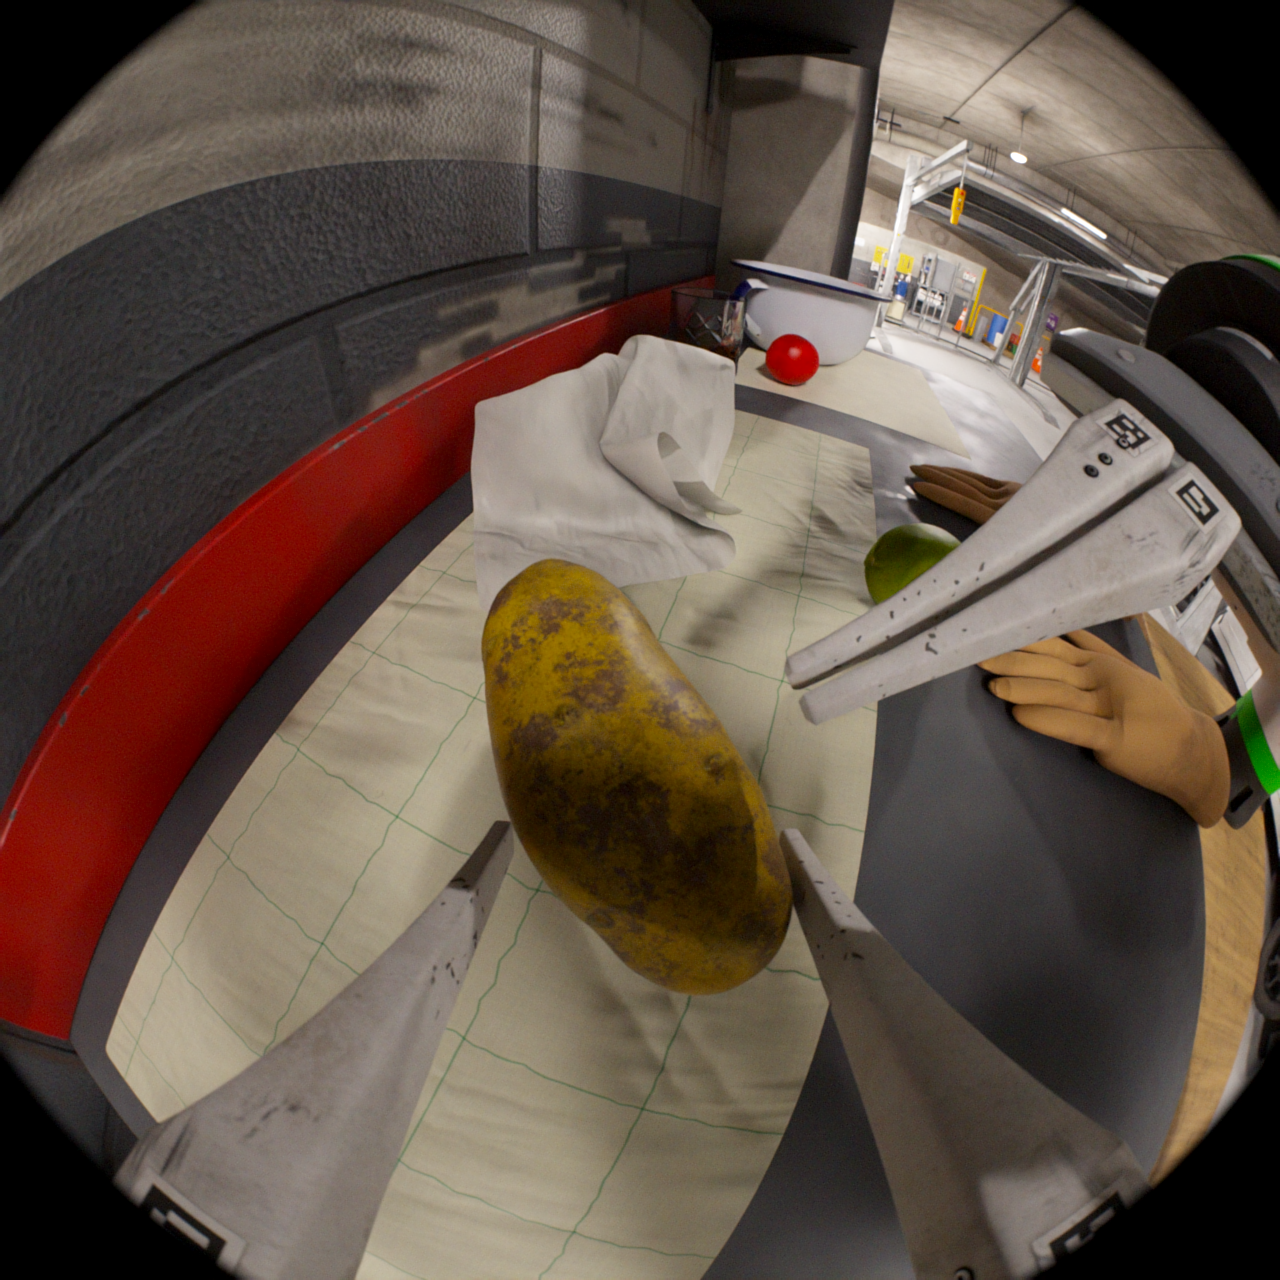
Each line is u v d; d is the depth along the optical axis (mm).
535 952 126
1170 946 86
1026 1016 95
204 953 97
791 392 462
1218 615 1195
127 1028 53
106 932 80
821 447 368
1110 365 62
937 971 117
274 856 132
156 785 126
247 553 162
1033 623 62
